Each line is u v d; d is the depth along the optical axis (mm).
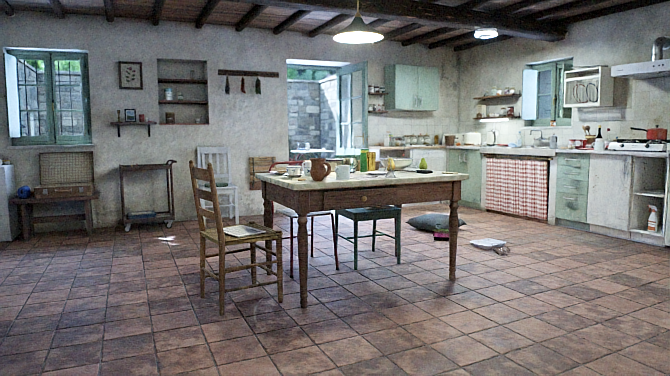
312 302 2789
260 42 5753
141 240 4490
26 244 4308
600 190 4473
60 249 4120
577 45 5218
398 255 3601
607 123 4929
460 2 4646
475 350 2129
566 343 2172
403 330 2369
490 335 2288
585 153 4606
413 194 2954
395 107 6364
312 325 2446
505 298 2807
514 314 2551
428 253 3921
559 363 1980
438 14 4480
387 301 2794
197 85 5711
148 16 5036
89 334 2318
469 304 2721
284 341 2254
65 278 3258
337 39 3181
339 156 3811
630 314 2495
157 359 2066
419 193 2974
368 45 6423
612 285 2994
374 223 3957
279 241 2734
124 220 4821
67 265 3597
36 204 4845
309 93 12156
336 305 2736
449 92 7120
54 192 4471
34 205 4837
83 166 4960
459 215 5753
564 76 5137
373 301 2797
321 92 12182
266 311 2647
